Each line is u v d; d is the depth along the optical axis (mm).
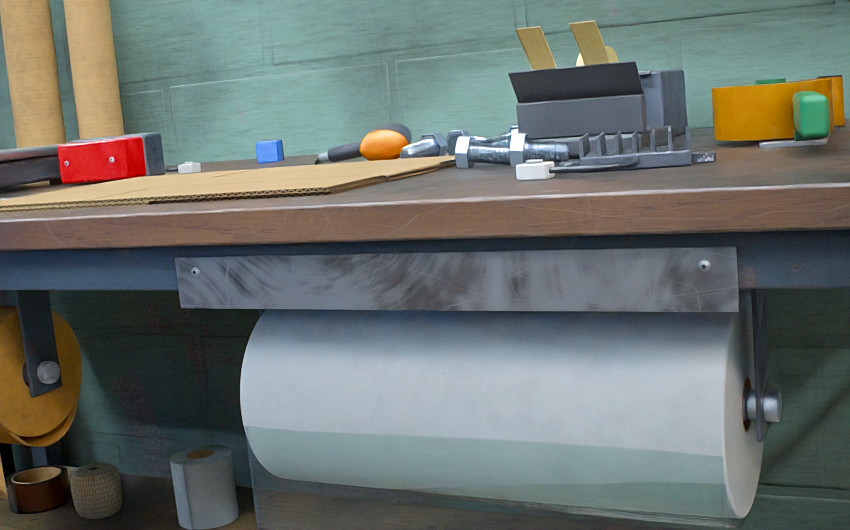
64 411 1185
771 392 795
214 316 1758
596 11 1390
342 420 875
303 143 1625
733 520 1423
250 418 918
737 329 778
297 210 792
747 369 811
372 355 871
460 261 764
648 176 763
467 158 1002
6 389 1113
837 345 1325
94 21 1655
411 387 846
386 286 794
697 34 1338
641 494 787
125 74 1759
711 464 744
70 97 1824
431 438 841
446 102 1509
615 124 982
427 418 839
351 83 1571
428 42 1506
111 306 1858
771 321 1357
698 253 686
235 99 1668
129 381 1871
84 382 1922
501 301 755
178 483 1568
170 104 1729
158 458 1871
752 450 828
